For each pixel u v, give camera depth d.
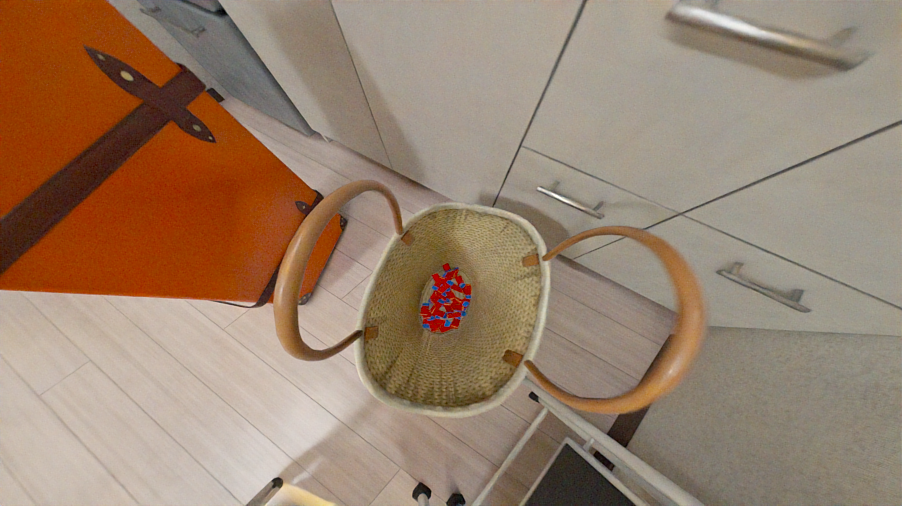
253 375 0.632
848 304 0.342
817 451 0.329
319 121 0.757
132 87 0.256
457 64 0.339
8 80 0.193
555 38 0.254
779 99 0.208
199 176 0.341
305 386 0.623
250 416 0.598
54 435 0.583
